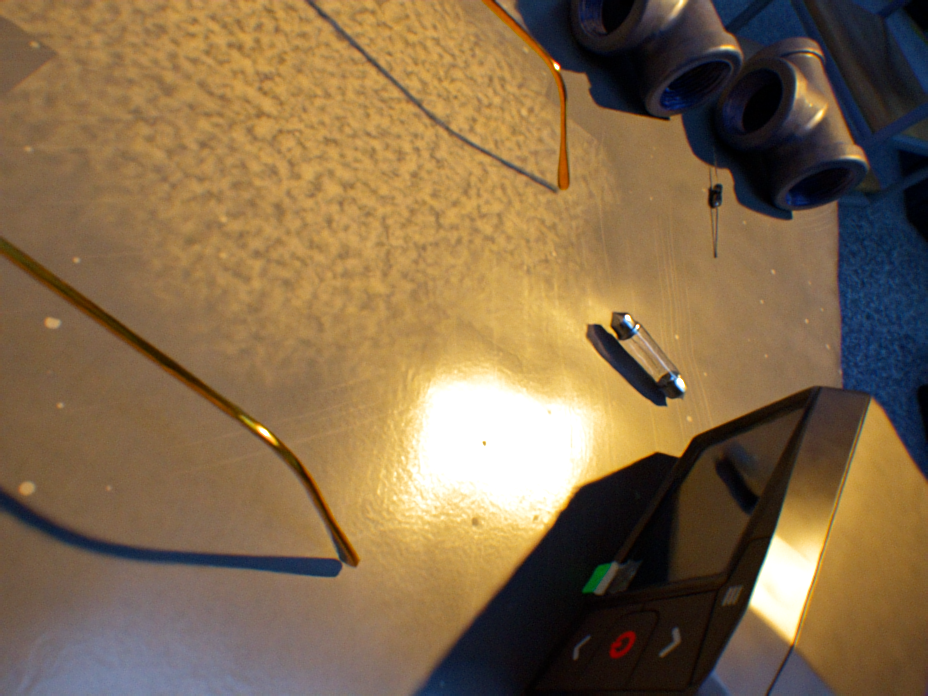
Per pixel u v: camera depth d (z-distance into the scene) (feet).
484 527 0.459
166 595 0.334
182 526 0.350
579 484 0.519
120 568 0.328
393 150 0.547
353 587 0.388
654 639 0.355
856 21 5.129
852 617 0.343
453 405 0.481
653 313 0.665
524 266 0.586
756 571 0.337
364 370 0.450
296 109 0.503
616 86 0.802
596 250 0.652
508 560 0.458
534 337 0.563
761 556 0.345
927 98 5.458
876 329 5.109
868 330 5.019
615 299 0.638
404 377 0.466
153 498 0.348
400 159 0.547
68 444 0.336
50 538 0.317
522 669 0.430
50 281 0.273
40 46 0.411
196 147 0.445
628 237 0.692
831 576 0.351
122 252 0.389
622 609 0.411
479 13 0.700
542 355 0.558
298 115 0.504
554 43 0.762
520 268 0.582
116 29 0.445
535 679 0.420
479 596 0.436
